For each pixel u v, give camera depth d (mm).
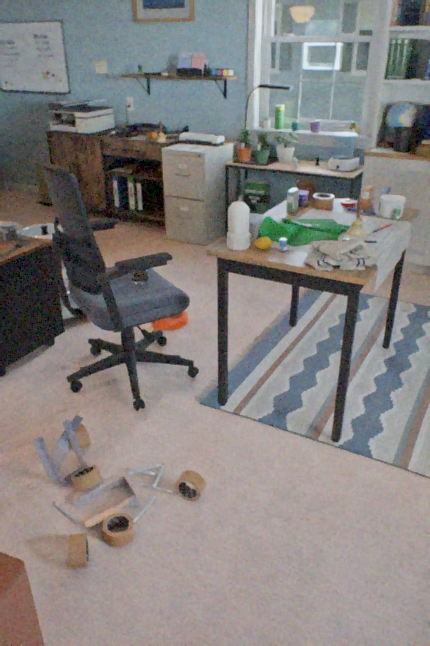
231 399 2508
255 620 1565
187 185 4202
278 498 1977
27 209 5319
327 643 1505
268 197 4435
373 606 1601
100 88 4929
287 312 3293
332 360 2802
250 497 1982
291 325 3120
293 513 1914
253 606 1604
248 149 4129
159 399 2521
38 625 1323
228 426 2343
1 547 1796
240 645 1502
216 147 4203
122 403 2496
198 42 4315
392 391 2554
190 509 1934
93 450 2214
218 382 2409
